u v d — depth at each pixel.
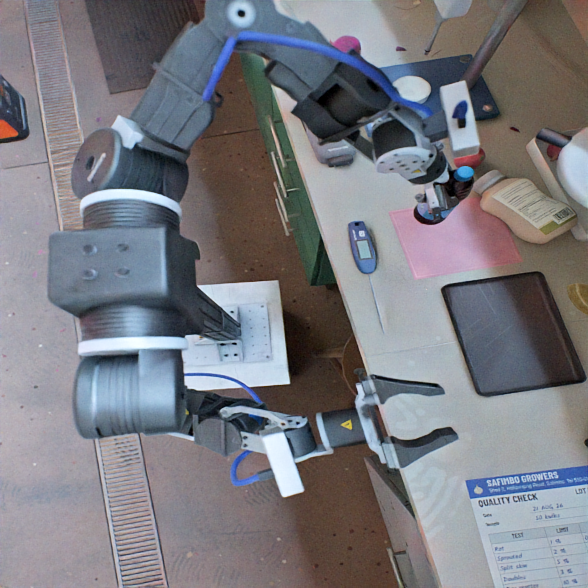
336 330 1.603
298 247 1.534
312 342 1.592
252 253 1.684
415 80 0.786
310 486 1.465
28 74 1.912
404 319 0.703
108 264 0.376
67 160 1.813
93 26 1.970
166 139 0.419
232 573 1.400
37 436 1.515
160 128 0.412
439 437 0.506
